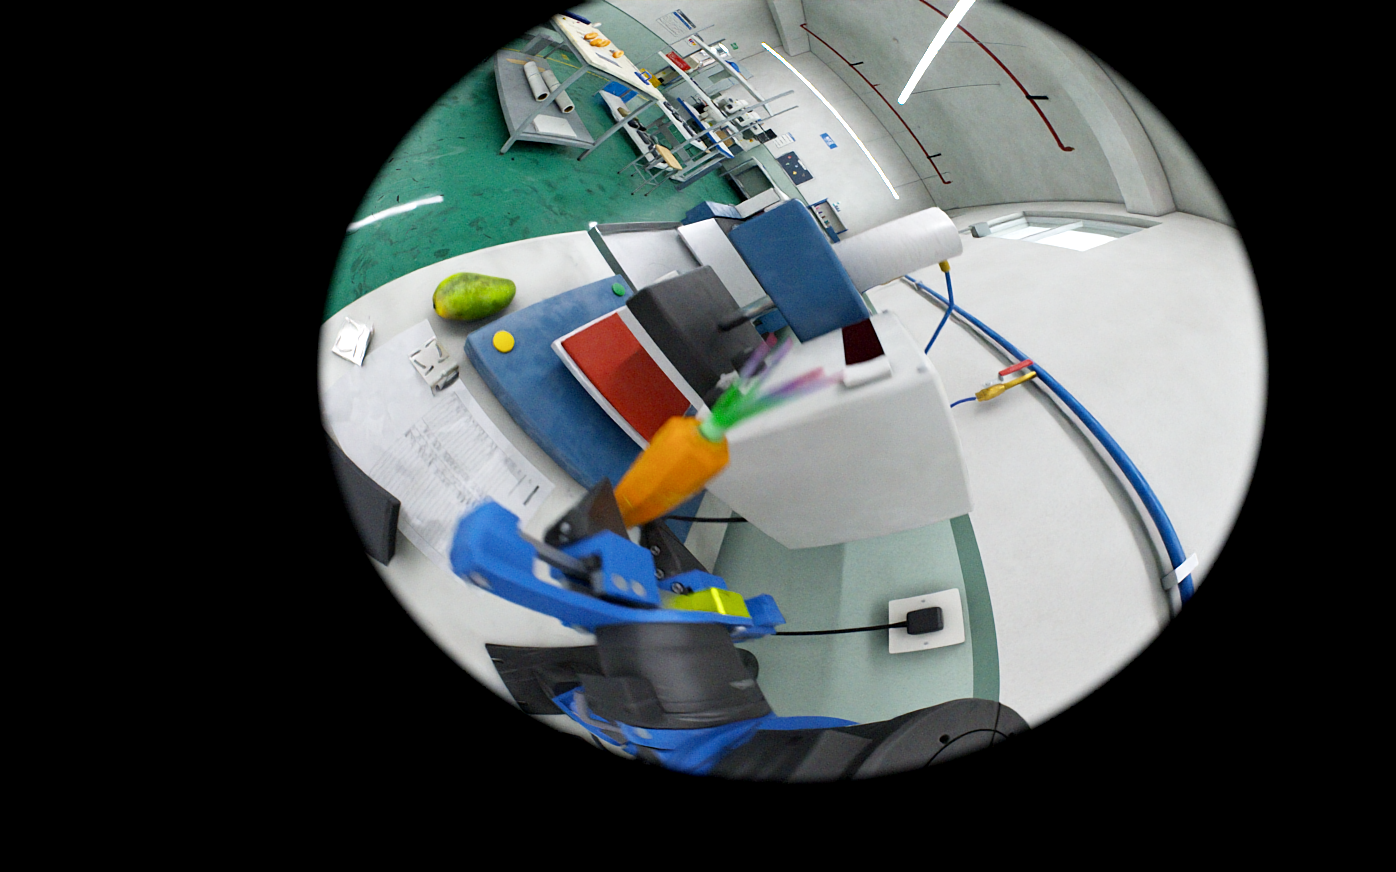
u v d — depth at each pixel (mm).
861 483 189
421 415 143
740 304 1191
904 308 1215
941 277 1355
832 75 3809
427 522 97
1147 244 545
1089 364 434
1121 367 366
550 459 293
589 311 397
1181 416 191
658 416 374
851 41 2071
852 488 193
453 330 207
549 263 388
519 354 265
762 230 227
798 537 241
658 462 106
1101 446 295
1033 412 445
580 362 293
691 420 113
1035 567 223
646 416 355
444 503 131
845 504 204
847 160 5179
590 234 588
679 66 1641
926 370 145
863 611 293
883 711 119
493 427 234
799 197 5790
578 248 462
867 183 5439
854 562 381
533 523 225
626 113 1974
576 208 1387
